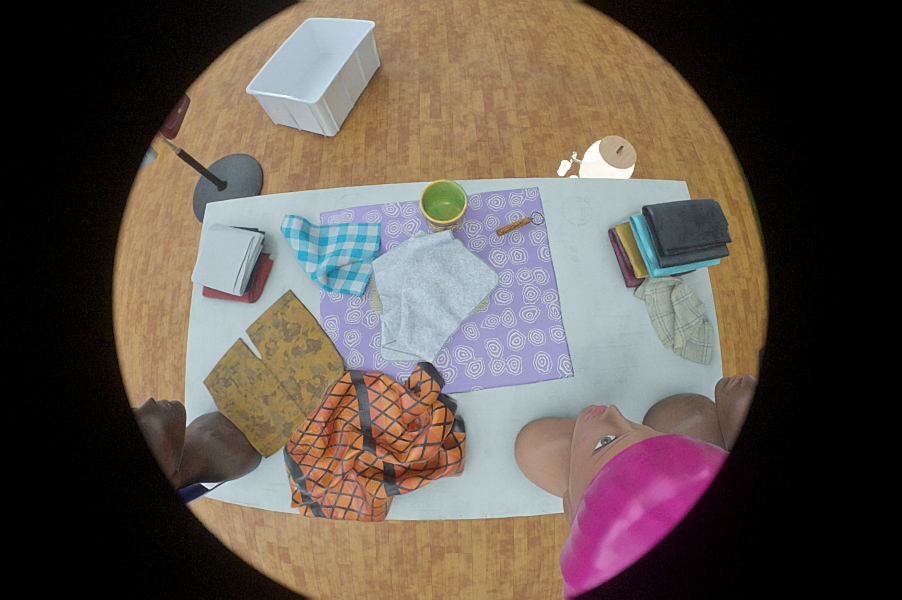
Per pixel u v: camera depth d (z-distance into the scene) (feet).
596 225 1.967
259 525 3.977
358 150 5.157
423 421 1.755
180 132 5.543
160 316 4.700
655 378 1.756
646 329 1.819
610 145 3.867
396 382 1.732
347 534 3.942
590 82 5.327
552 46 5.555
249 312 1.936
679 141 5.016
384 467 1.707
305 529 3.964
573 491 0.950
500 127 5.149
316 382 1.818
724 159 4.933
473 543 3.867
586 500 0.749
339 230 2.013
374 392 1.800
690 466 0.650
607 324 1.836
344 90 4.909
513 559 3.793
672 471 0.653
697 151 4.968
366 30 4.889
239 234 1.854
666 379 1.751
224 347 1.895
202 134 5.462
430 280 1.853
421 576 3.785
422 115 5.258
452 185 1.776
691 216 1.537
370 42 4.924
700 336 1.785
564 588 0.728
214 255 1.838
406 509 1.665
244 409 1.794
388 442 1.711
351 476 1.709
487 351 1.830
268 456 1.671
